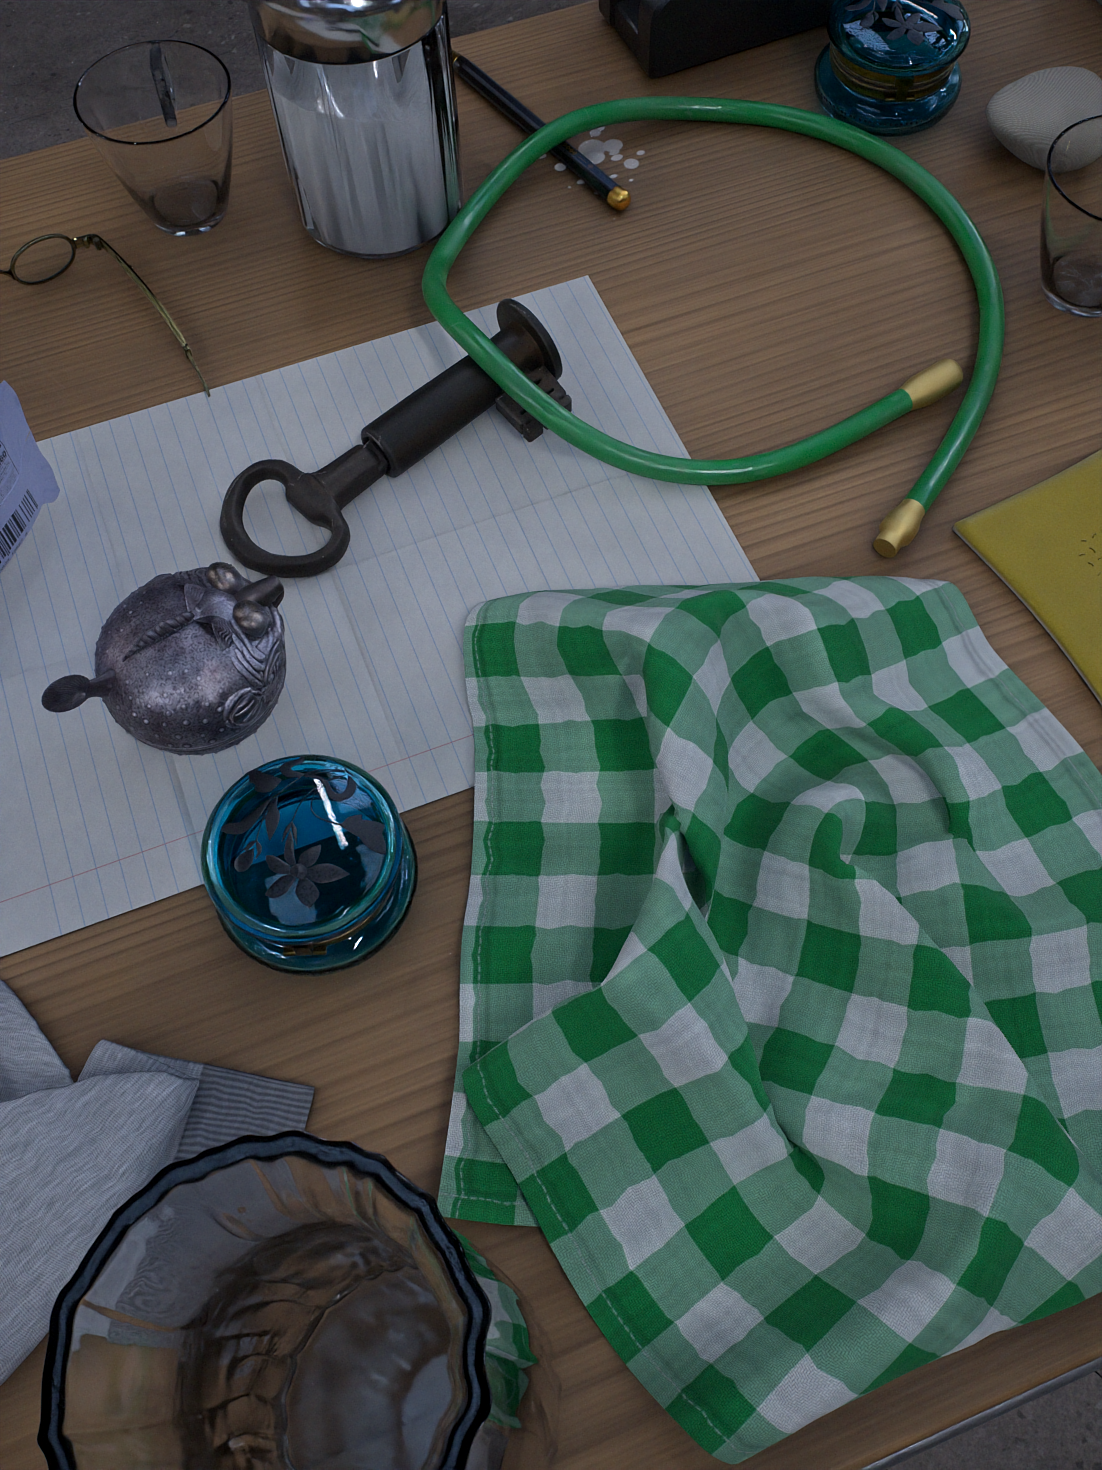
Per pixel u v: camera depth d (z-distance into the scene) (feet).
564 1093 1.322
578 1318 1.286
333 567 1.690
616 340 1.857
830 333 1.859
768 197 1.985
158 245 1.962
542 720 1.572
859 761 1.543
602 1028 1.297
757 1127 1.291
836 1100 1.315
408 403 1.709
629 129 2.058
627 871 1.490
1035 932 1.410
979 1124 1.260
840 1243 1.283
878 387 1.813
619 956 1.299
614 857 1.497
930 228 1.949
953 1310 1.177
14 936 1.472
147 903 1.487
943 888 1.432
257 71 6.558
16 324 1.895
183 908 1.486
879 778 1.528
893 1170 1.261
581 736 1.561
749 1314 1.247
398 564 1.690
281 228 1.973
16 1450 1.243
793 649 1.507
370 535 1.712
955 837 1.478
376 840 1.374
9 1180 1.277
